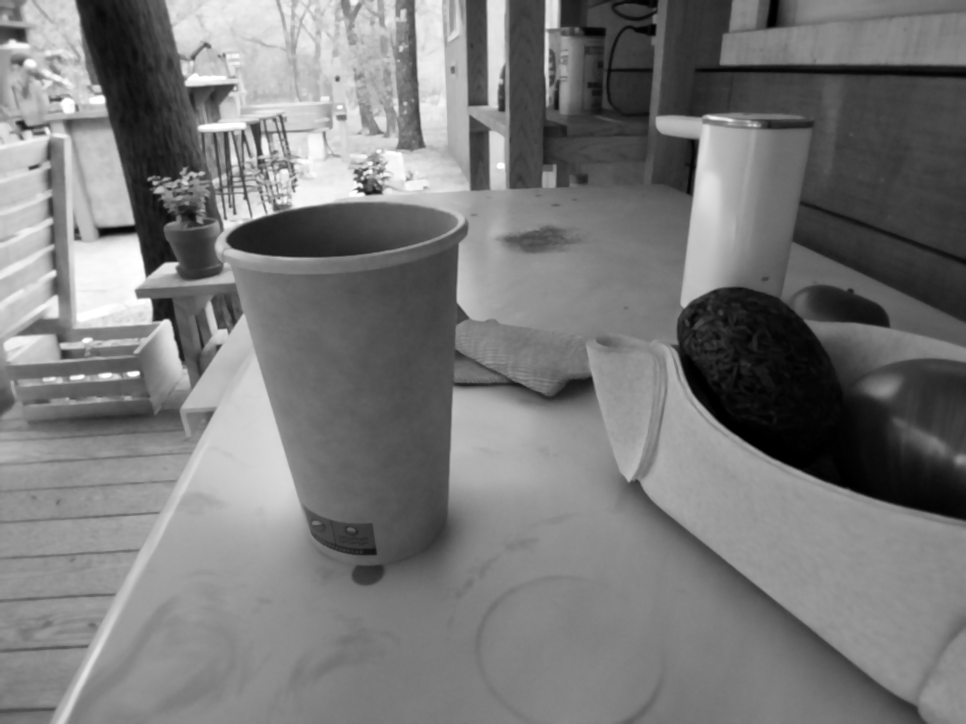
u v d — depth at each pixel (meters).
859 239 0.724
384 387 0.206
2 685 1.113
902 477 0.209
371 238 0.260
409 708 0.190
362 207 0.255
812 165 0.802
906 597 0.172
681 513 0.252
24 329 1.741
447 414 0.239
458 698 0.193
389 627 0.219
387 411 0.212
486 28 1.701
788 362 0.213
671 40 1.030
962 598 0.163
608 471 0.302
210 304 2.167
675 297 0.525
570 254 0.652
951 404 0.201
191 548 0.258
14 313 1.506
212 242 1.929
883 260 0.687
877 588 0.177
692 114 1.143
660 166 1.124
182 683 0.199
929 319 0.468
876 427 0.217
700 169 0.451
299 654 0.209
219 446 0.330
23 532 1.517
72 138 4.126
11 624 1.248
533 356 0.384
